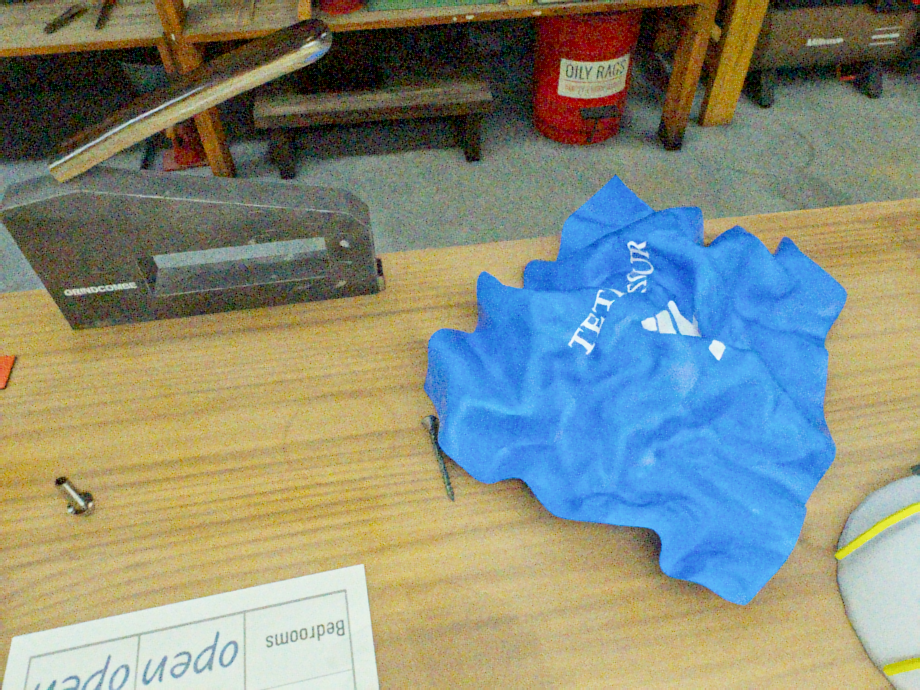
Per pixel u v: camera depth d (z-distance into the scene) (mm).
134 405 353
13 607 287
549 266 388
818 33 1952
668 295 352
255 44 299
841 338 377
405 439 338
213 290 379
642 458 319
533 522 309
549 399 321
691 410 312
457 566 297
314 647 275
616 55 1780
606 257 370
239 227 350
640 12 1750
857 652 273
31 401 355
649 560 297
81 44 1490
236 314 393
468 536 305
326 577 293
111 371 367
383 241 1713
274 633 278
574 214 420
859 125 2019
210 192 340
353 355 373
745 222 440
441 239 1715
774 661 271
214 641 277
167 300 379
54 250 343
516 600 287
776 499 293
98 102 2141
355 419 346
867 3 1947
